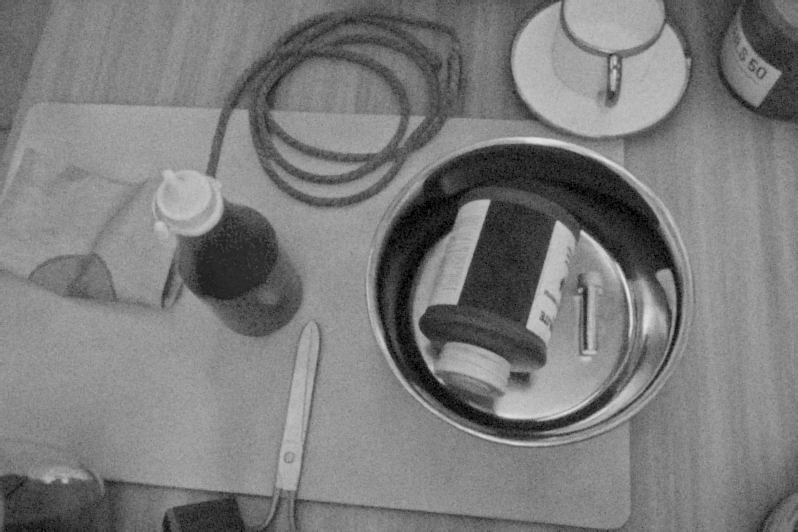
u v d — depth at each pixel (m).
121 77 0.656
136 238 0.563
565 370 0.521
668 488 0.496
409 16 0.641
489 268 0.462
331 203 0.582
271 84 0.626
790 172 0.571
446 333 0.471
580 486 0.496
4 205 0.574
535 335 0.459
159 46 0.665
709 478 0.496
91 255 0.579
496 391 0.471
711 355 0.526
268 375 0.542
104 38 0.674
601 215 0.537
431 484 0.505
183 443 0.529
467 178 0.533
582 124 0.587
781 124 0.587
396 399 0.528
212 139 0.619
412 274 0.555
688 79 0.588
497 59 0.631
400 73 0.634
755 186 0.570
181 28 0.671
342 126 0.614
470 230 0.483
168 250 0.557
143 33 0.672
